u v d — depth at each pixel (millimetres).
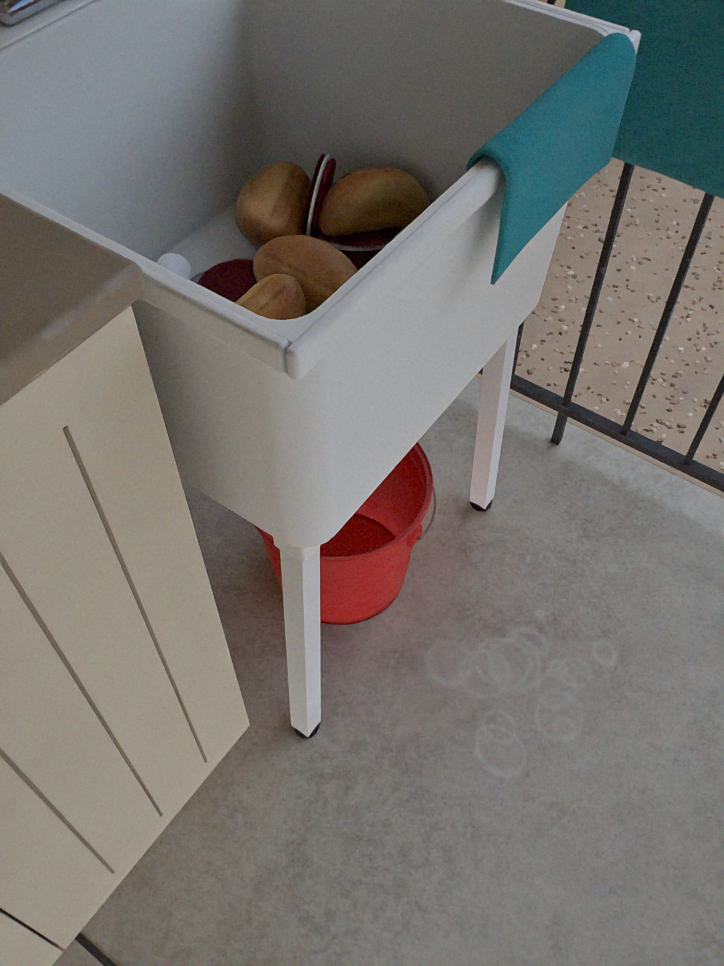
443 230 731
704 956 1160
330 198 1129
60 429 648
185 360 764
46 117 963
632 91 1100
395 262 688
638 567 1521
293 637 1124
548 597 1486
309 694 1233
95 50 977
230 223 1254
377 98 1132
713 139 1078
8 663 731
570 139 852
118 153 1067
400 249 695
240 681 1398
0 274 618
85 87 988
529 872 1224
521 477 1640
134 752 1013
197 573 934
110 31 982
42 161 984
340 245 1168
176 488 820
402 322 793
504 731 1346
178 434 895
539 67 976
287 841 1250
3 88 907
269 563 1530
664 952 1163
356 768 1313
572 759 1319
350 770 1311
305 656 1141
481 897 1205
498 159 755
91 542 748
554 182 870
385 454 944
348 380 757
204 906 1200
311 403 729
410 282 761
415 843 1248
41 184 996
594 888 1211
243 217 1139
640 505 1600
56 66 946
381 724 1354
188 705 1078
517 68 993
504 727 1350
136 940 1175
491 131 1064
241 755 1326
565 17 928
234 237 1235
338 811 1275
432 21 1018
